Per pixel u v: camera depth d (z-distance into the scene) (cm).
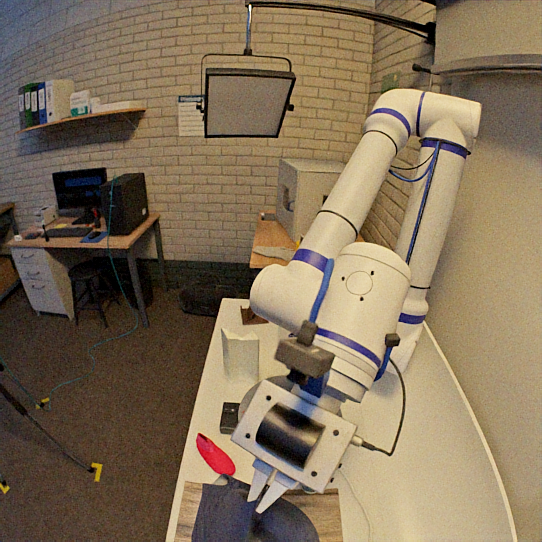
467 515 41.7
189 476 60.9
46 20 129.3
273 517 28.7
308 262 48.3
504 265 63.0
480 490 43.0
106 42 152.7
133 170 207.4
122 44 155.4
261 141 197.1
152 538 92.0
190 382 175.2
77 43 149.1
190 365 187.5
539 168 47.7
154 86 174.5
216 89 90.3
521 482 41.2
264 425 25.7
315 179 153.6
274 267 50.6
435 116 55.0
